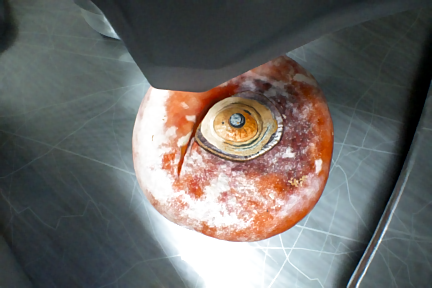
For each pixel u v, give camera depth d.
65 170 0.121
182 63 0.061
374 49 0.137
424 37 0.140
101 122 0.128
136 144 0.104
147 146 0.101
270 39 0.050
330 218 0.109
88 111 0.130
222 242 0.108
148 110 0.105
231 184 0.098
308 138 0.103
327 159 0.103
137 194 0.116
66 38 0.148
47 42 0.148
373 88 0.129
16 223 0.113
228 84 0.111
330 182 0.114
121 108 0.130
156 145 0.100
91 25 0.141
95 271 0.106
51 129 0.128
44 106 0.133
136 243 0.109
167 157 0.099
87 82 0.136
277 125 0.105
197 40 0.055
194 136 0.109
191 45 0.056
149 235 0.110
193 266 0.106
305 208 0.097
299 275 0.102
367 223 0.108
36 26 0.154
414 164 0.092
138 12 0.050
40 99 0.134
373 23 0.144
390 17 0.145
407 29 0.142
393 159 0.116
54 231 0.111
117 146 0.124
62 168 0.121
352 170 0.116
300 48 0.138
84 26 0.150
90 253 0.108
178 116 0.104
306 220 0.110
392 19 0.145
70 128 0.128
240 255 0.106
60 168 0.121
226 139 0.105
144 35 0.055
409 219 0.086
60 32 0.150
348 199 0.112
